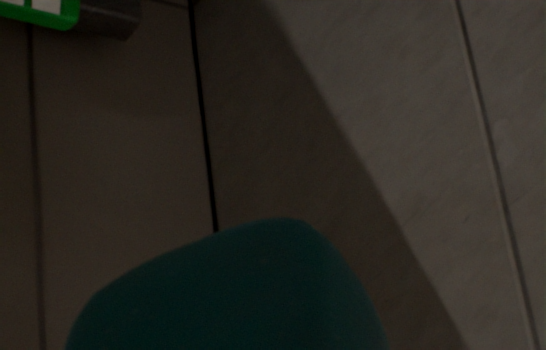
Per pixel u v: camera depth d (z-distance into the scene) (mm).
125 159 707
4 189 657
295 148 666
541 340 502
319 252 74
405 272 578
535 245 514
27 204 660
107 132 709
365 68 628
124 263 675
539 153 521
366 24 634
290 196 663
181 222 707
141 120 725
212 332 70
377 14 628
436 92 581
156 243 692
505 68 546
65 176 681
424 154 581
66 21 470
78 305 649
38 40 713
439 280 558
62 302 645
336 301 71
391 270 586
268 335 68
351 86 635
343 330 69
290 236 76
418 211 577
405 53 604
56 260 654
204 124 760
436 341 553
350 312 72
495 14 557
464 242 549
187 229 707
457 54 573
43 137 685
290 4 693
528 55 535
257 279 73
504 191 535
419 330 563
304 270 72
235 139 716
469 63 568
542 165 518
